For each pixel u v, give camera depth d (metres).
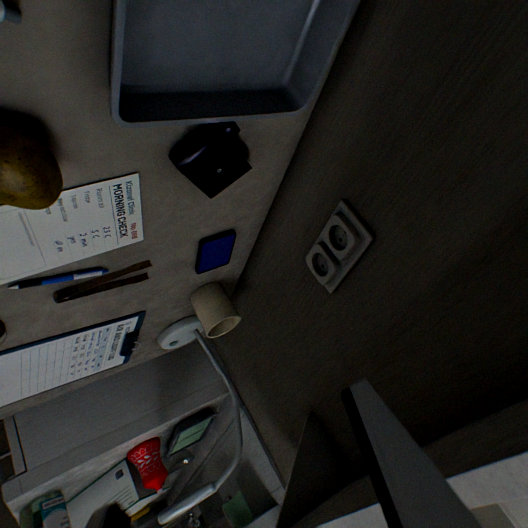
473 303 0.531
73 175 0.525
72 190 0.539
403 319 0.630
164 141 0.555
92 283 0.693
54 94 0.436
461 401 0.584
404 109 0.542
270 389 1.037
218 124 0.549
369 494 0.520
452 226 0.528
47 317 0.732
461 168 0.500
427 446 0.619
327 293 0.761
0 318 0.671
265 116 0.545
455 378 0.582
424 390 0.633
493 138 0.463
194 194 0.670
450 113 0.495
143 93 0.476
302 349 0.875
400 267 0.610
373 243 0.640
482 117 0.467
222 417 1.312
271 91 0.567
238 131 0.561
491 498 0.316
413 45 0.512
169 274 0.823
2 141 0.400
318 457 0.850
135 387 1.134
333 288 0.728
